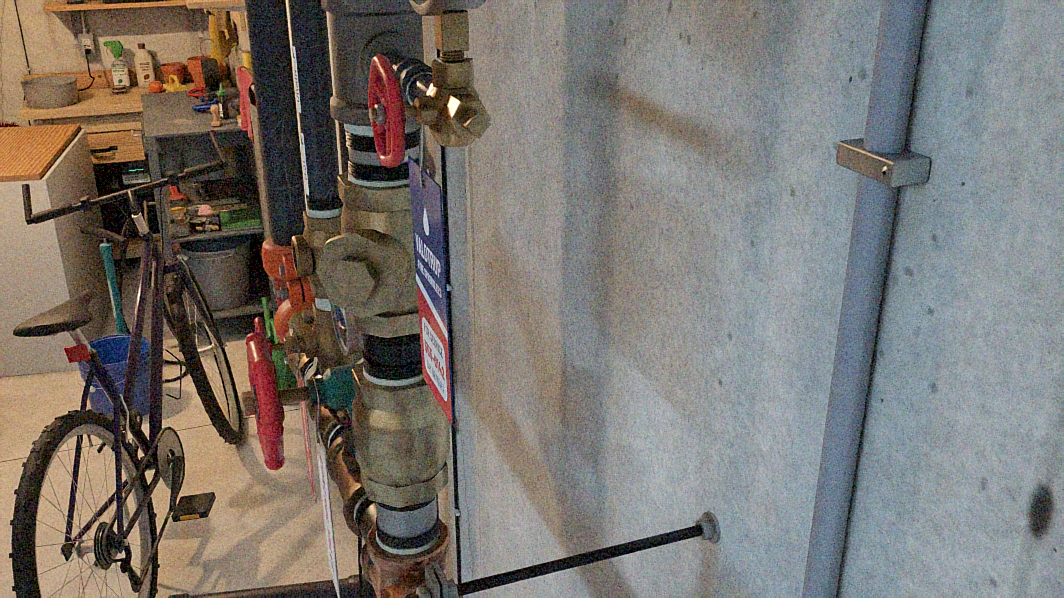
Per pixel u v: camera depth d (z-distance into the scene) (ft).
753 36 2.129
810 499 2.182
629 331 2.951
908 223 1.764
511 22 3.511
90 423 7.802
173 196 13.834
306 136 3.051
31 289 12.093
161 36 15.549
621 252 2.922
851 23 1.829
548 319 3.598
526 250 3.715
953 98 1.622
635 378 2.959
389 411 2.363
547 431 3.791
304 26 2.910
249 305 13.405
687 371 2.640
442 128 1.625
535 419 3.907
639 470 3.030
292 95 4.023
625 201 2.846
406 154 2.168
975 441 1.688
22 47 14.928
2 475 10.448
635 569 3.173
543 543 4.044
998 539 1.671
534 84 3.388
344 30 2.037
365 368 2.401
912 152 1.710
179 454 9.189
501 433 4.385
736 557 2.535
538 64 3.326
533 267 3.669
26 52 14.972
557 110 3.228
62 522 9.698
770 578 2.392
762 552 2.409
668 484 2.851
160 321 9.463
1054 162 1.456
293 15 2.910
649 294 2.787
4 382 12.325
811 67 1.958
